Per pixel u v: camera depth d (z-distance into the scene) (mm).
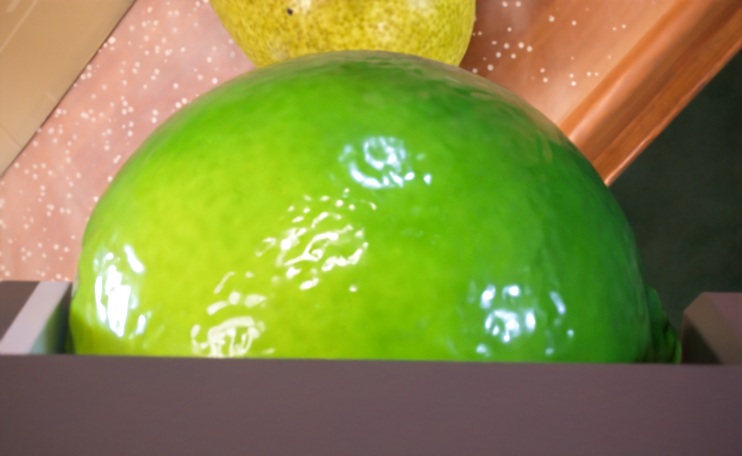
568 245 170
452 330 162
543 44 417
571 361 168
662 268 1336
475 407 120
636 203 1336
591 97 415
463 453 113
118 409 118
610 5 411
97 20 455
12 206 472
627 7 410
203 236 165
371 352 161
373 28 373
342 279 161
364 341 161
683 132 1317
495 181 168
